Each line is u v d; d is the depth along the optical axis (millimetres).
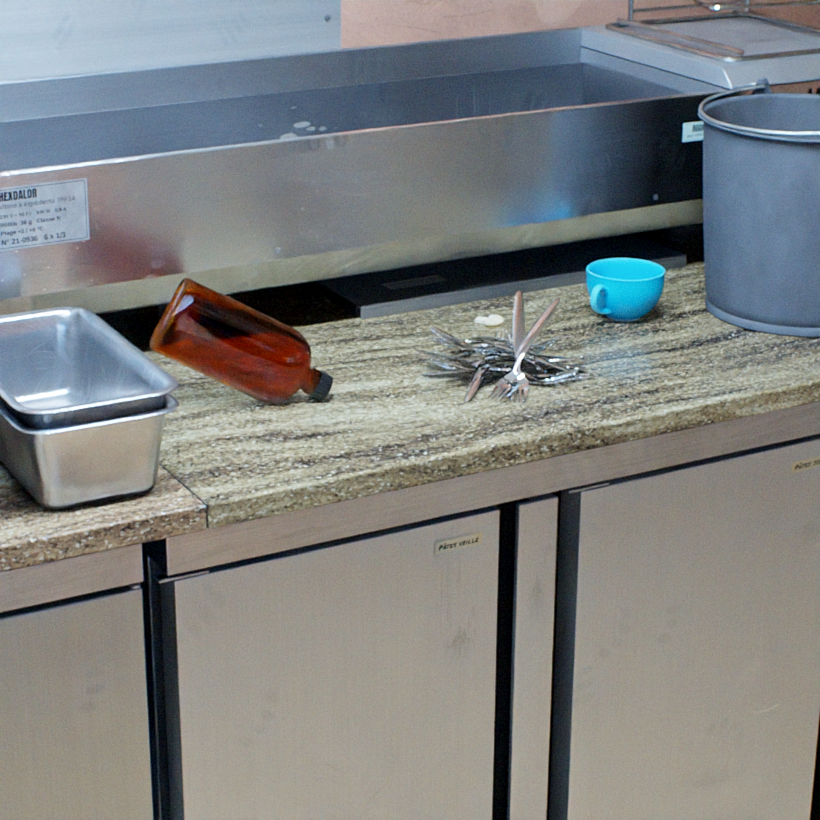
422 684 2307
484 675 2349
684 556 2447
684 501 2418
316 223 2507
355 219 2533
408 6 2928
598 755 2482
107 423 2001
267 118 2817
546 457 2260
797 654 2601
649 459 2375
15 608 2021
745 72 2782
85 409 1999
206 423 2278
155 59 2758
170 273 2429
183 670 2139
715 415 2365
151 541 2125
